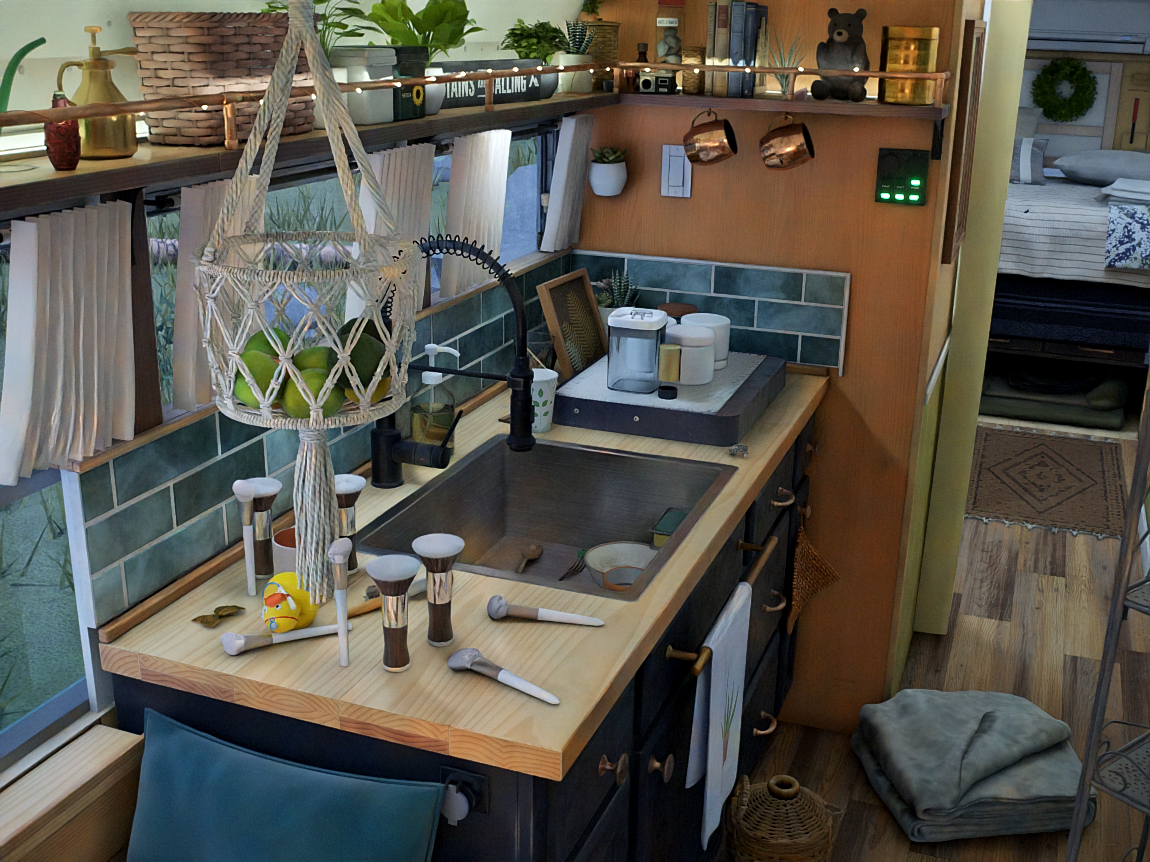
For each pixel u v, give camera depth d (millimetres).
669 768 1807
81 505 1519
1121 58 6153
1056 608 3773
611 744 1619
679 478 2267
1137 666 3430
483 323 2567
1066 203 5203
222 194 1615
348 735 1489
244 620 1645
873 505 2898
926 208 2664
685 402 2417
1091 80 6196
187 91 1448
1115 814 2774
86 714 1615
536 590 1749
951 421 3355
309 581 1561
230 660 1542
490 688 1492
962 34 2623
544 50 2378
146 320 1602
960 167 2737
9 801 1439
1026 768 2736
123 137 1339
